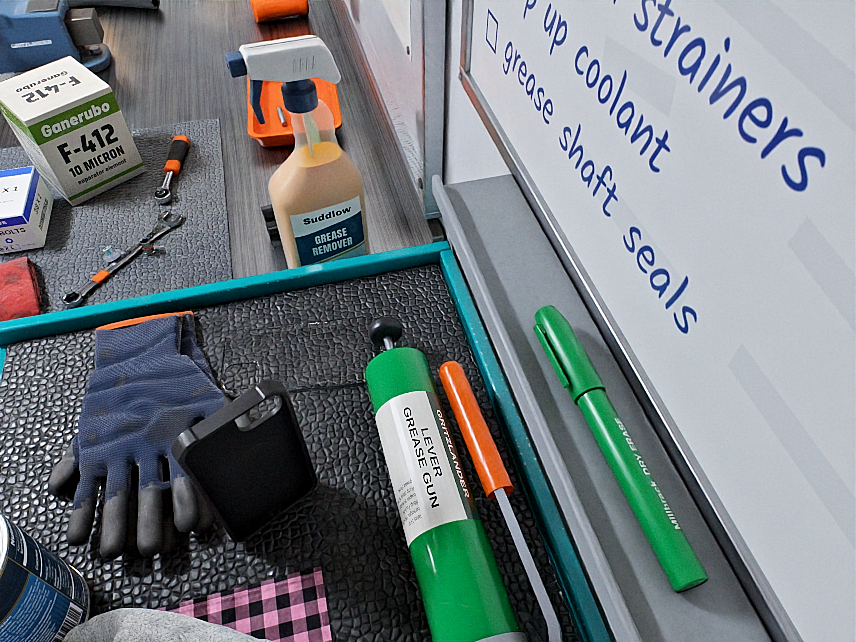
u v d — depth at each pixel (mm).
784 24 170
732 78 193
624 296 291
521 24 346
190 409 522
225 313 616
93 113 795
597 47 270
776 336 197
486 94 429
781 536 214
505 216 368
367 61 870
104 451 496
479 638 376
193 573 457
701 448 253
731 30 190
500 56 387
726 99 198
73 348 589
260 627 433
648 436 275
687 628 225
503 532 476
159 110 1000
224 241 801
